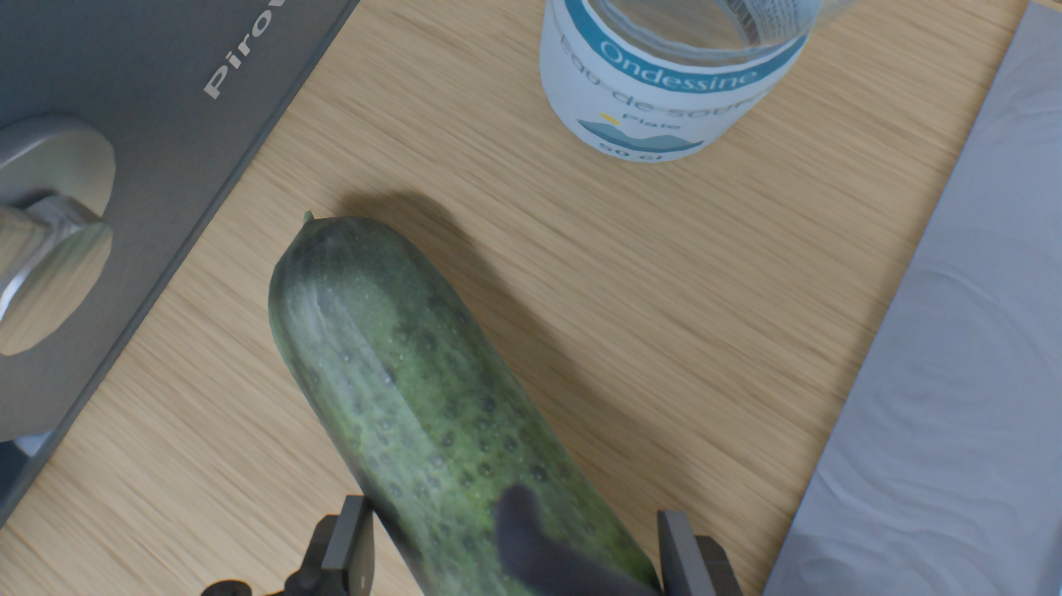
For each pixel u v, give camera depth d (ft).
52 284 0.606
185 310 1.001
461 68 1.042
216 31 0.789
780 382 0.881
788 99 0.970
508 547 0.287
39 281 0.588
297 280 0.841
